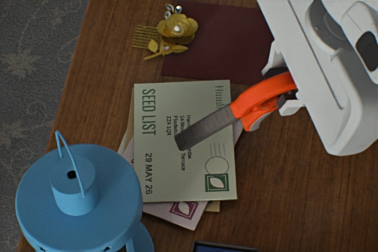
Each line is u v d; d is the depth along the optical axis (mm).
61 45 2187
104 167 969
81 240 926
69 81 1208
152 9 1266
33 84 2131
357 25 819
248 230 1086
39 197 953
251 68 1207
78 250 920
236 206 1103
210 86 1180
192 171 1116
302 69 911
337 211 1095
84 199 920
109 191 954
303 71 910
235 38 1233
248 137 1153
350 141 869
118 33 1246
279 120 1164
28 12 2243
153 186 1107
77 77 1211
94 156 976
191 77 1203
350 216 1091
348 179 1117
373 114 852
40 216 942
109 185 957
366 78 857
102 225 934
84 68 1218
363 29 816
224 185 1104
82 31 1251
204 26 1246
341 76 853
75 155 930
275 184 1117
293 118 1165
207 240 1082
